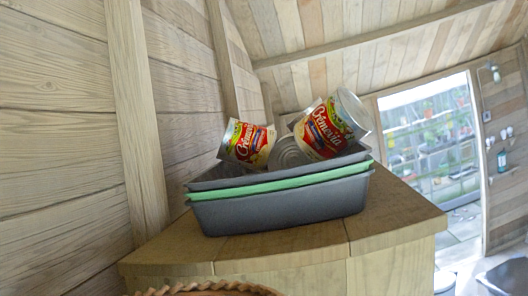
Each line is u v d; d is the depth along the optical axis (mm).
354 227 323
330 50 2127
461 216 2803
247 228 408
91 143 490
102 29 607
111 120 557
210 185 435
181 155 789
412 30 1947
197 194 432
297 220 386
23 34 423
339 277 287
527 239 1552
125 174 544
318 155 468
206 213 428
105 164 506
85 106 502
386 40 2133
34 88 416
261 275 322
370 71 2445
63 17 511
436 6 1853
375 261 277
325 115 469
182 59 965
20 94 391
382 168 555
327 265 297
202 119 1004
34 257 325
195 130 923
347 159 376
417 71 2476
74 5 546
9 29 403
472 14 1901
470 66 2348
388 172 510
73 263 374
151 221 508
